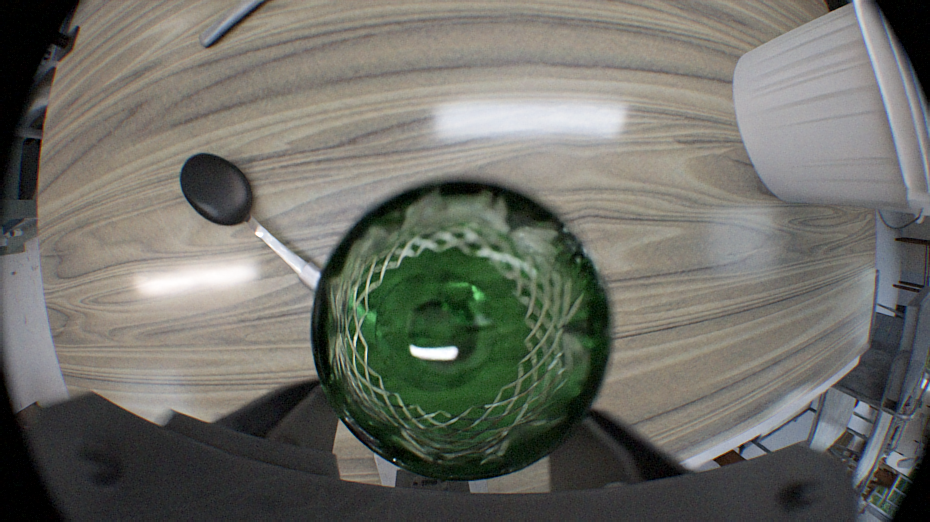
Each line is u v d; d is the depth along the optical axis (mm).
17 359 896
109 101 277
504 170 370
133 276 323
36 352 960
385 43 334
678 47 375
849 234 473
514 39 351
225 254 342
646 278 407
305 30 318
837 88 202
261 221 343
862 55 144
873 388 727
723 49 383
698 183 401
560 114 369
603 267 398
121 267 318
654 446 75
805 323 470
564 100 367
